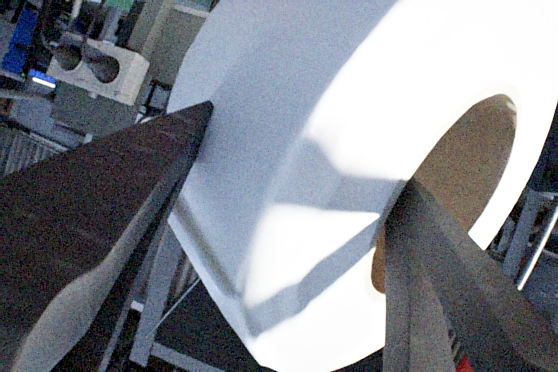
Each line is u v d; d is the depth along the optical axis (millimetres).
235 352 705
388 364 80
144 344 628
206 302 895
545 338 56
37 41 4349
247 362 682
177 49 593
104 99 560
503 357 52
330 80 61
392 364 78
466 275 66
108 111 560
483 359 56
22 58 5678
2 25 3013
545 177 359
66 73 508
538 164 388
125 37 598
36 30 4350
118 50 502
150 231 69
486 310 59
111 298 61
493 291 63
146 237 68
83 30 5814
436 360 76
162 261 624
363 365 839
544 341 55
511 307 61
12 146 6409
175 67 593
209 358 646
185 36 592
